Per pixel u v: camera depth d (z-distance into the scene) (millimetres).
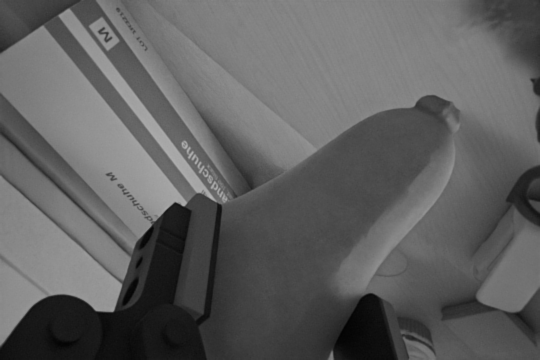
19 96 395
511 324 479
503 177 387
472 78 339
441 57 336
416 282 506
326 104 390
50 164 468
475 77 338
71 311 70
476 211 418
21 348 63
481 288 412
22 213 429
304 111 401
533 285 395
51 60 357
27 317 66
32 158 465
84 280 461
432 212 434
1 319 401
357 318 142
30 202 438
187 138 415
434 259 474
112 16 371
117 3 379
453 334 547
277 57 374
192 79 414
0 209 414
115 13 374
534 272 388
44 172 475
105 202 462
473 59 330
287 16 349
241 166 469
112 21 369
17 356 62
